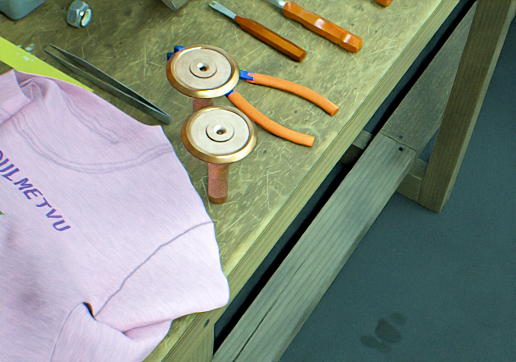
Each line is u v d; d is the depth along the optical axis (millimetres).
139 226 682
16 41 761
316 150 756
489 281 1634
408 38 845
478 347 1558
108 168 706
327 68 807
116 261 660
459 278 1626
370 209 1549
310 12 826
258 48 805
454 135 1537
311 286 1448
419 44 886
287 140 756
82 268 650
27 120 699
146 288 644
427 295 1595
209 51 695
